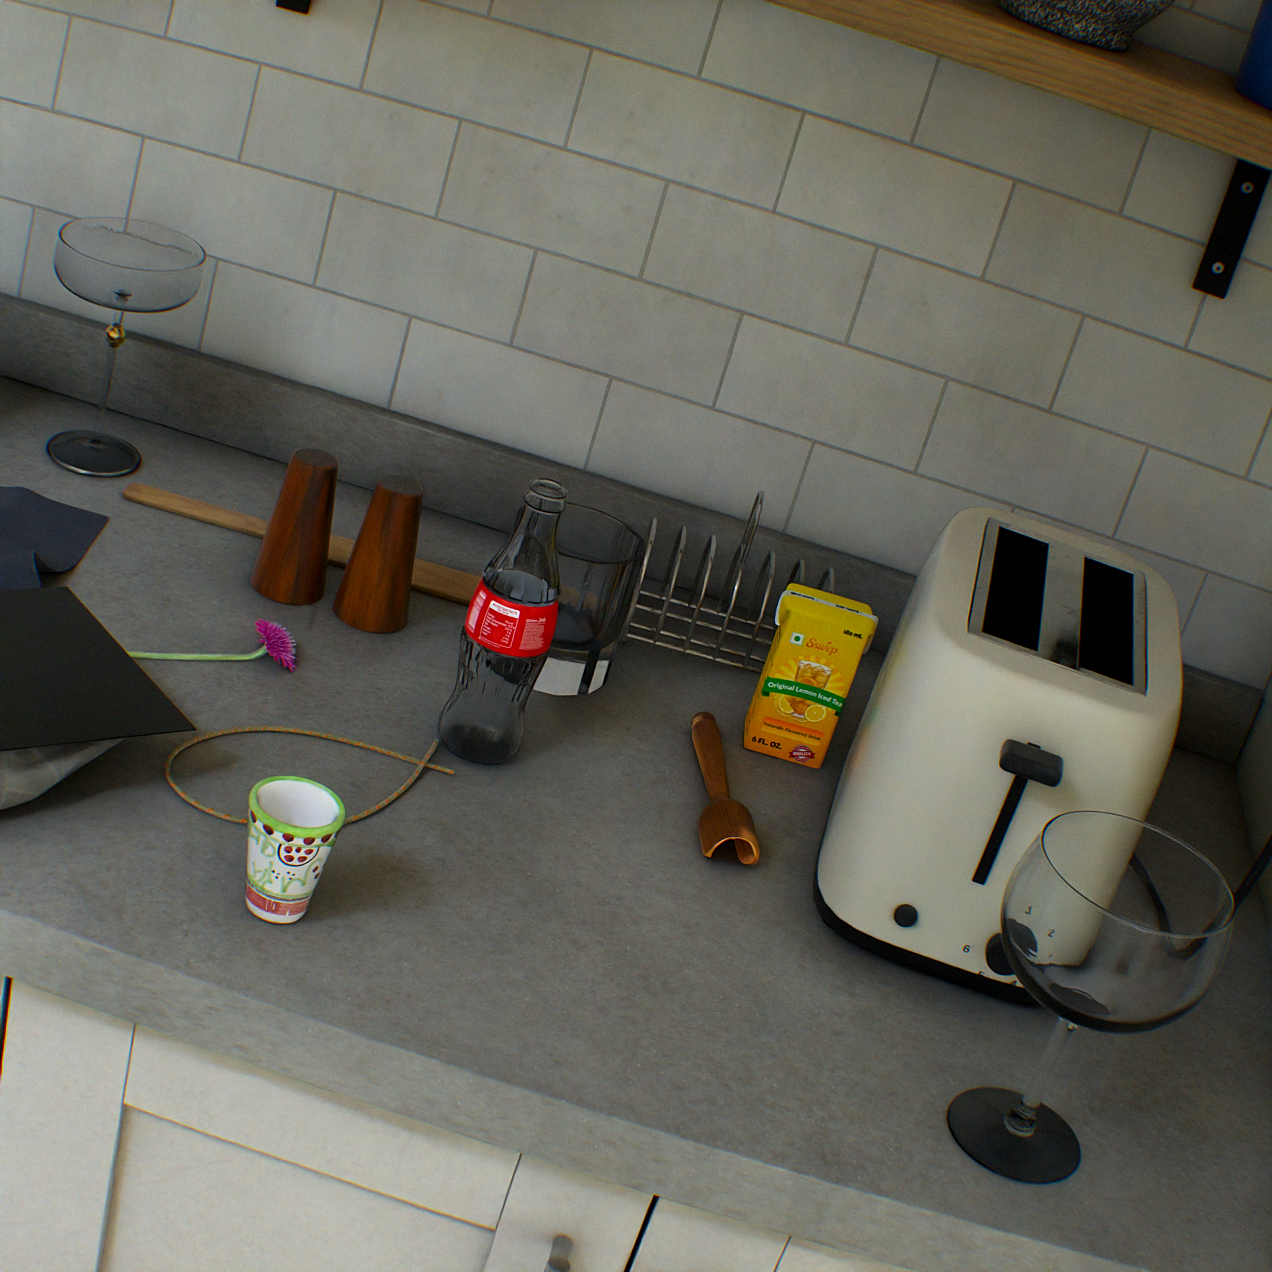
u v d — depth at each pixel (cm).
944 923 115.7
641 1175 101.3
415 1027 102.0
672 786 129.2
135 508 142.2
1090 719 110.2
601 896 116.6
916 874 115.0
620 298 147.0
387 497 132.6
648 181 143.2
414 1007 103.4
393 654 134.2
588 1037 105.1
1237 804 148.1
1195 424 144.4
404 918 109.7
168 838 110.0
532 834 120.2
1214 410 143.8
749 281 145.1
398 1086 101.2
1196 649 151.4
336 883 110.8
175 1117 107.0
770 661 134.3
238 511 146.0
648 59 139.6
